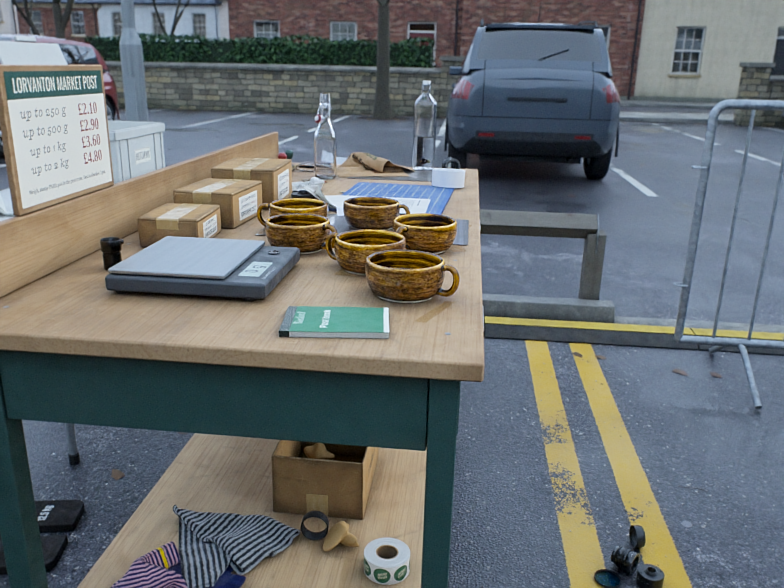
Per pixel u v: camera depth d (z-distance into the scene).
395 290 1.099
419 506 1.599
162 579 1.292
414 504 1.606
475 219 1.742
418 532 1.510
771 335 3.297
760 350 3.209
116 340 0.950
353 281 1.226
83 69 1.310
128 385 1.008
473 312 1.085
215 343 0.945
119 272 1.119
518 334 3.325
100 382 1.011
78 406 1.028
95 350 0.956
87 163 1.341
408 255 1.203
